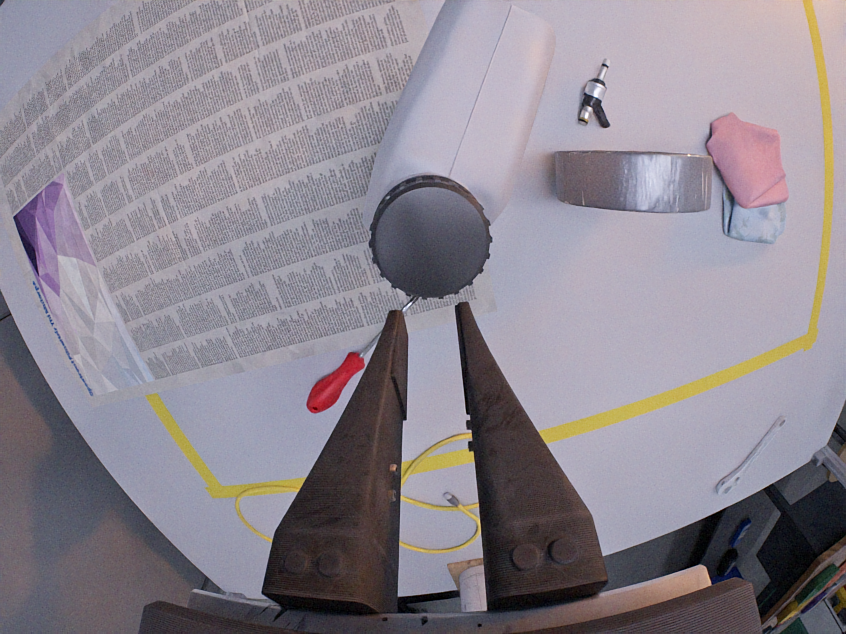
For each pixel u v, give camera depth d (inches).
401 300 16.10
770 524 82.83
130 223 14.38
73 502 22.07
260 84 12.24
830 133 11.49
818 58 9.76
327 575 2.01
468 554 24.37
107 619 19.67
